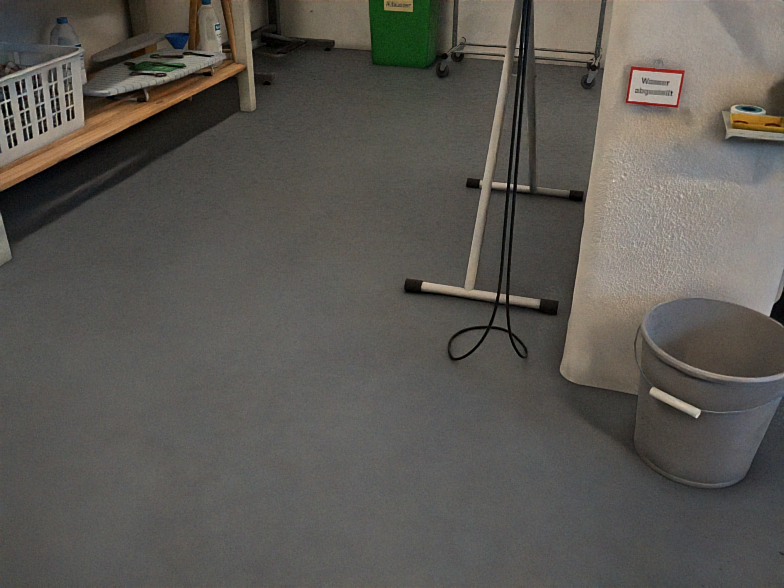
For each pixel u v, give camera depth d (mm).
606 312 1592
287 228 2388
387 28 4196
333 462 1461
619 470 1447
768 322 1427
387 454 1483
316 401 1626
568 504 1369
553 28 4291
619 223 1496
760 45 1278
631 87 1353
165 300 1993
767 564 1251
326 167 2865
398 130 3266
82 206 2529
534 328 1888
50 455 1470
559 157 2985
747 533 1310
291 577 1225
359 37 4640
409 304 1985
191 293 2026
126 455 1472
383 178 2770
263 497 1379
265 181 2736
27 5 2870
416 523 1328
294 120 3381
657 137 1398
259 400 1627
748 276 1470
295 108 3546
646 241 1497
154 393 1645
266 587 1207
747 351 1475
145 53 3301
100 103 2836
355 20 4598
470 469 1447
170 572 1230
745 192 1396
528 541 1294
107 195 2614
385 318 1923
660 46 1322
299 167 2863
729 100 1332
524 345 1808
